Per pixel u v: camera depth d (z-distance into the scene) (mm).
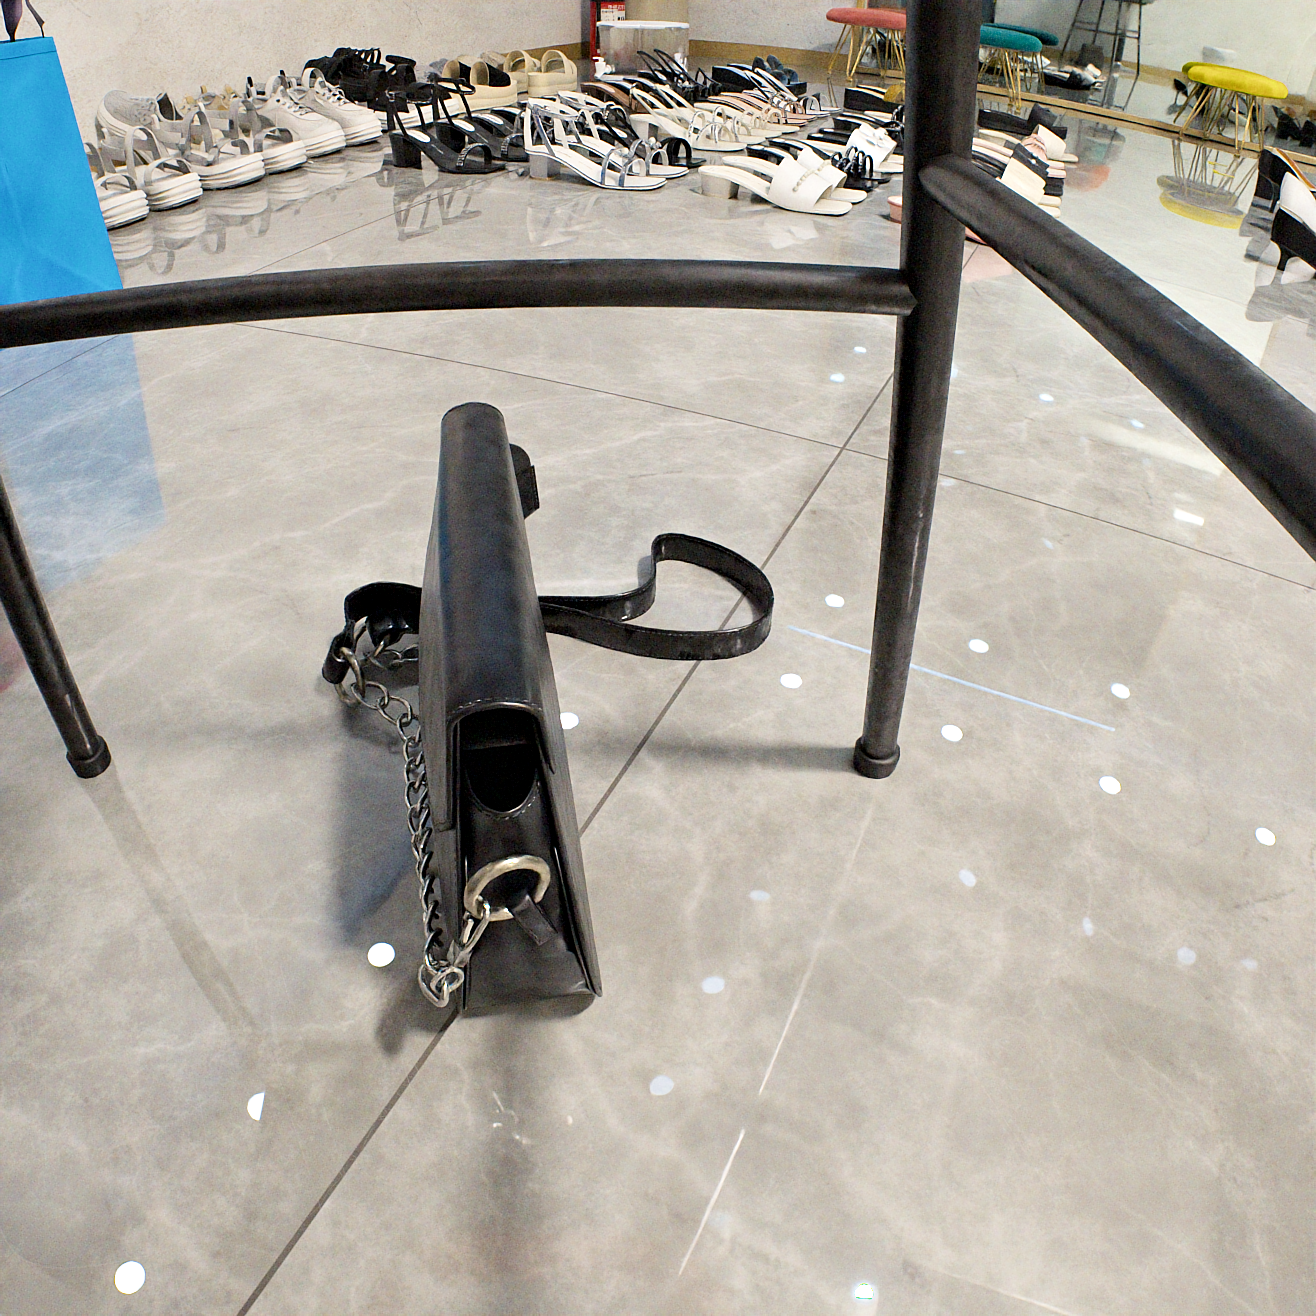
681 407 777
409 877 412
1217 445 128
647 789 456
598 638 534
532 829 296
